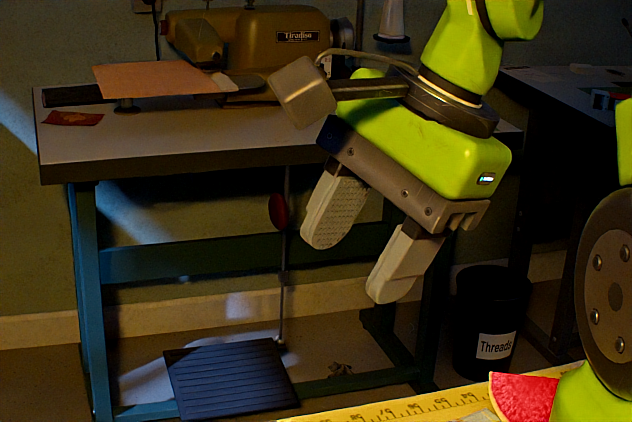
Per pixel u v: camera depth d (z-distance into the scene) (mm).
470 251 2708
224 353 2080
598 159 2095
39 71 2059
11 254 2215
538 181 2384
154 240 2339
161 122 1760
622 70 2485
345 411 683
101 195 2240
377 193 2513
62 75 2084
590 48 2570
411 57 2382
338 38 1916
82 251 1740
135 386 2186
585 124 1992
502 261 2756
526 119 2588
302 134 1722
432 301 2085
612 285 287
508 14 438
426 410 686
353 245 2278
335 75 1944
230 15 1850
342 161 500
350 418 673
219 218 2379
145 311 2397
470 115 457
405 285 515
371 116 486
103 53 2098
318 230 526
